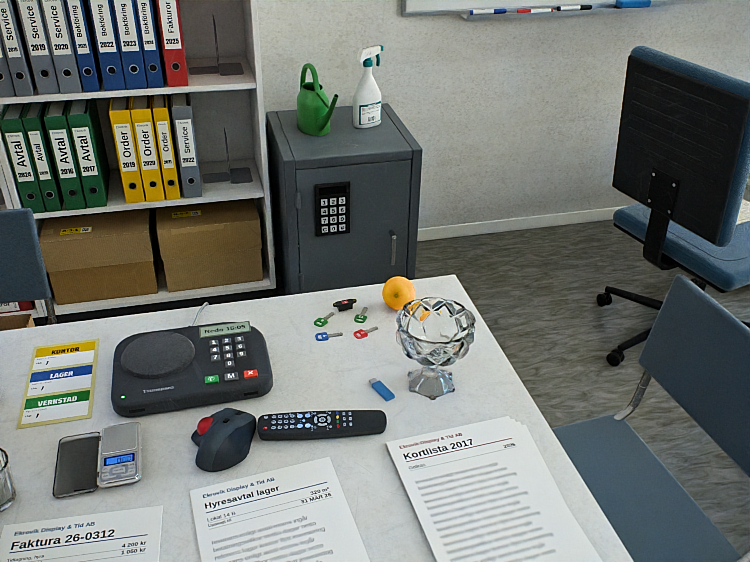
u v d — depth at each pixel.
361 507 1.030
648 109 2.017
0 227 1.576
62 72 2.107
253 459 1.100
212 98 2.545
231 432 1.129
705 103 1.840
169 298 2.595
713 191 1.920
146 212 2.571
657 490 1.421
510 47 2.736
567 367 2.434
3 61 2.057
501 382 1.256
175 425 1.156
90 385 1.227
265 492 1.046
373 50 2.399
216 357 1.239
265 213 2.522
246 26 2.355
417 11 2.560
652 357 1.476
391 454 1.105
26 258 1.615
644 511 1.379
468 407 1.203
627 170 2.182
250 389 1.188
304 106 2.411
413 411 1.192
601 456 1.492
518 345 2.527
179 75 2.196
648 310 2.716
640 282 2.873
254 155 2.694
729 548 1.314
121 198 2.415
